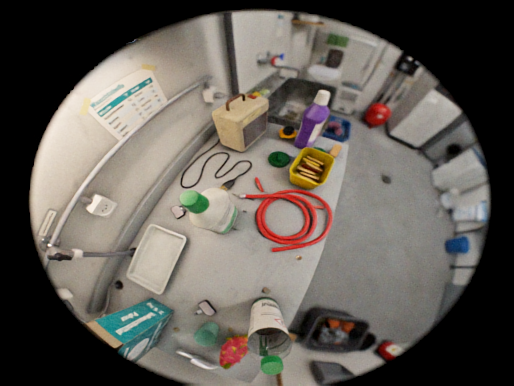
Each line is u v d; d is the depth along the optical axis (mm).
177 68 312
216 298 395
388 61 1179
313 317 927
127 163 352
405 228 1369
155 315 304
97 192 295
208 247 458
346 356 679
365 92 1829
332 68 1227
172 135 461
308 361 606
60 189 199
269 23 461
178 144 511
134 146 348
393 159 1765
